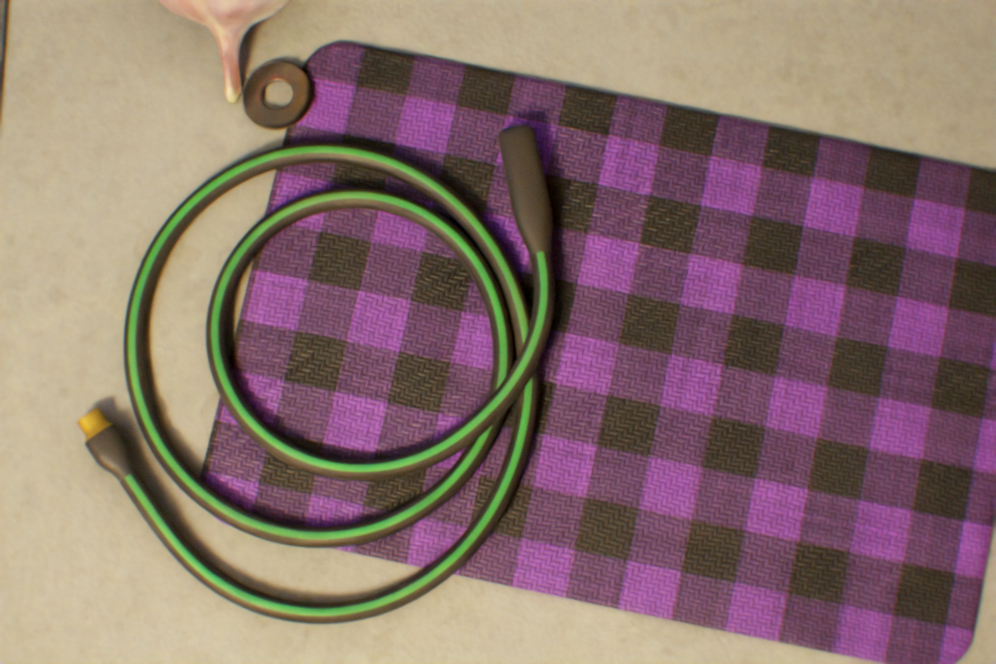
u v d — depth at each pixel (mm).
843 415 808
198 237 831
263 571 802
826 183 828
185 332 822
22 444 814
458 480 799
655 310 819
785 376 812
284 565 802
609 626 795
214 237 830
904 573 795
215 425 812
